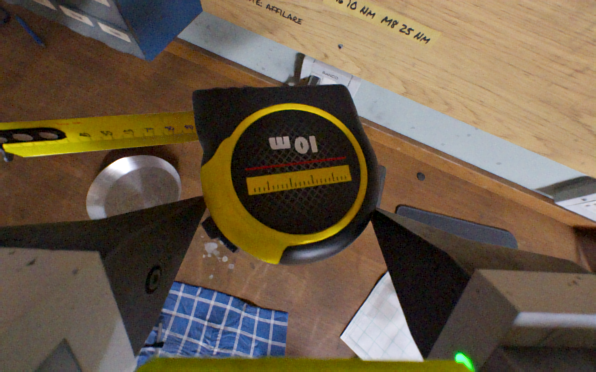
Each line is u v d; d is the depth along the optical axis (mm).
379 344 380
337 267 418
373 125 504
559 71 282
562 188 462
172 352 337
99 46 526
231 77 541
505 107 345
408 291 77
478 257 60
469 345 52
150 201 402
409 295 76
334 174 96
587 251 509
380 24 313
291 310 381
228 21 403
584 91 289
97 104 471
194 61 543
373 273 423
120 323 54
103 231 57
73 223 60
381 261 434
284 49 440
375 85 431
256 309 372
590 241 520
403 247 82
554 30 252
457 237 75
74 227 58
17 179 396
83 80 487
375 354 373
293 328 372
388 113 476
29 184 396
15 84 461
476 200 517
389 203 483
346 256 428
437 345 62
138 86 501
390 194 491
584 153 358
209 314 361
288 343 363
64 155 423
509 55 287
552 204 494
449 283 59
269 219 87
